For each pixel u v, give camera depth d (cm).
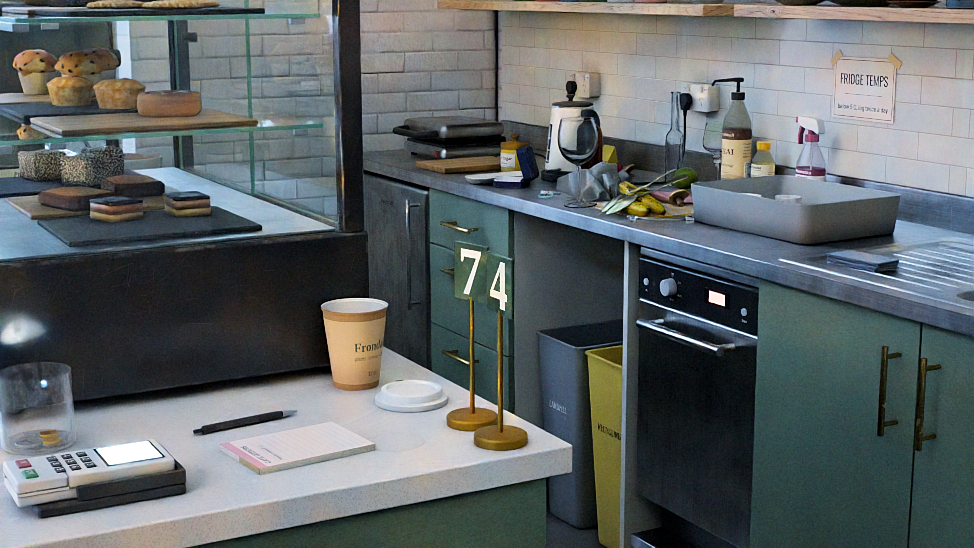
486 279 167.5
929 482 252.1
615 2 389.6
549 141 400.2
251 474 155.6
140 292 179.1
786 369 283.8
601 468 365.4
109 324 177.8
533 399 392.7
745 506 305.9
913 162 327.7
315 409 179.4
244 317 186.5
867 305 258.7
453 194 405.6
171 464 149.2
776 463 289.5
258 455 159.5
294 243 188.1
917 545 256.3
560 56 459.1
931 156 322.6
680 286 318.3
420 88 485.9
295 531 150.8
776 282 280.8
